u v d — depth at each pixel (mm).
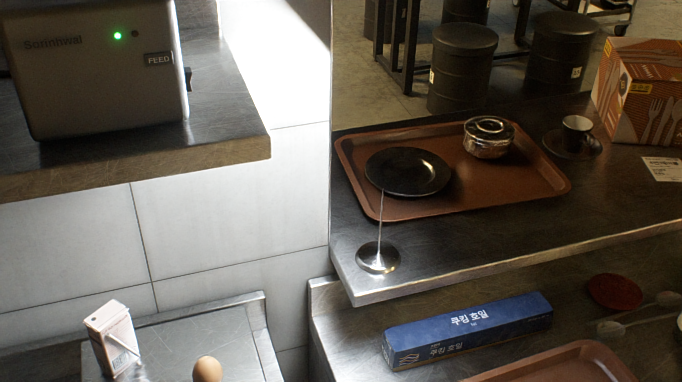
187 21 787
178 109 585
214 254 1030
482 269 1072
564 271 1277
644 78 1300
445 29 3302
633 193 1243
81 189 567
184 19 784
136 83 558
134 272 998
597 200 1222
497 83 3801
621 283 1232
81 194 888
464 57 3191
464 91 3306
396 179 1243
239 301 1085
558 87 3516
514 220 1167
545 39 3415
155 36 540
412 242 1112
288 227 1049
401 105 3558
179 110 586
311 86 909
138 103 569
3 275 923
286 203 1018
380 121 3411
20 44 508
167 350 961
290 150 961
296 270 1112
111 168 564
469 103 3354
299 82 899
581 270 1280
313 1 836
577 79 3512
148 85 563
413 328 1078
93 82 545
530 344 1125
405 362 1060
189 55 732
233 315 1020
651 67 1339
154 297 1041
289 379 1284
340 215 1168
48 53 519
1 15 493
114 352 896
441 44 3212
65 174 553
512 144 1375
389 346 1055
